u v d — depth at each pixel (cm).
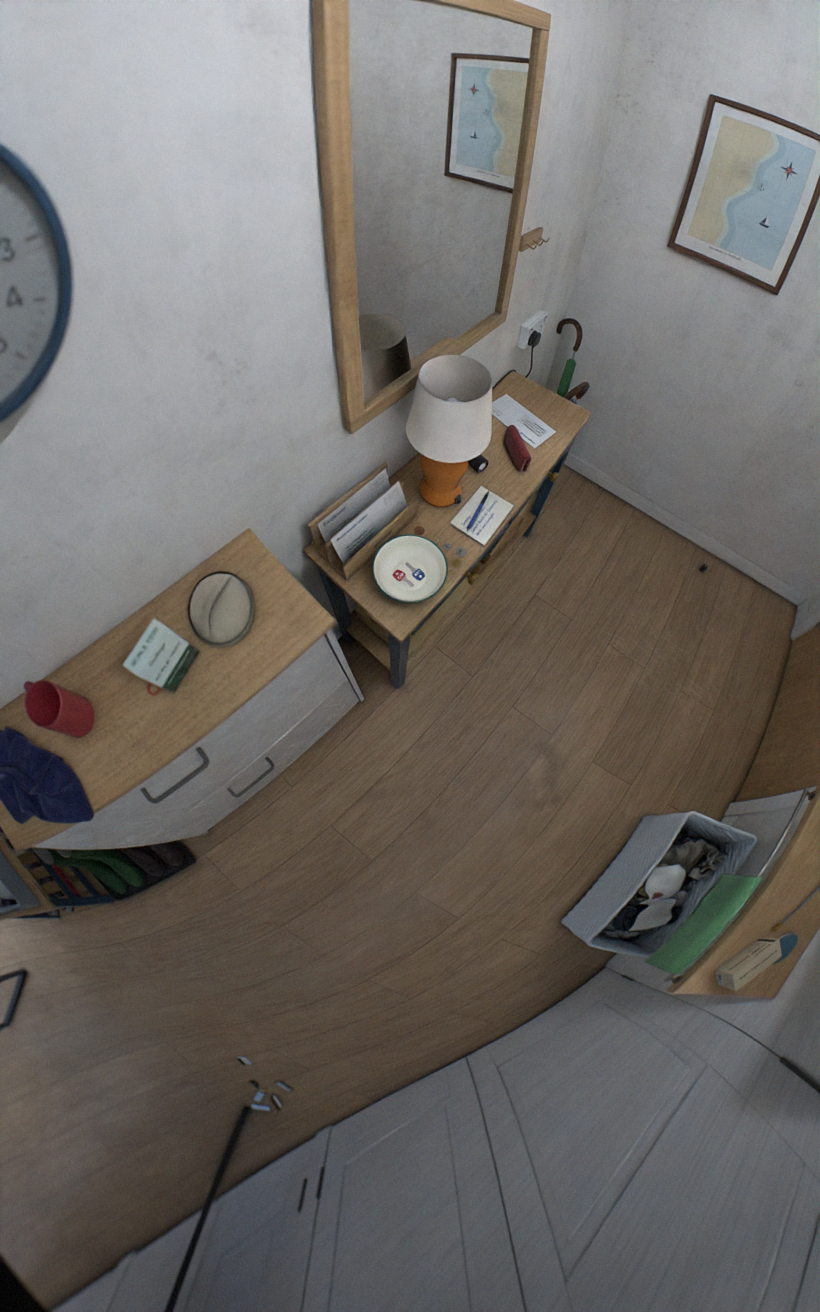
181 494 61.9
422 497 110.9
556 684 136.8
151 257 42.7
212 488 66.8
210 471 64.9
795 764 72.7
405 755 118.4
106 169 34.1
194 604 62.2
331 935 62.3
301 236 57.9
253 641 61.9
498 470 118.2
